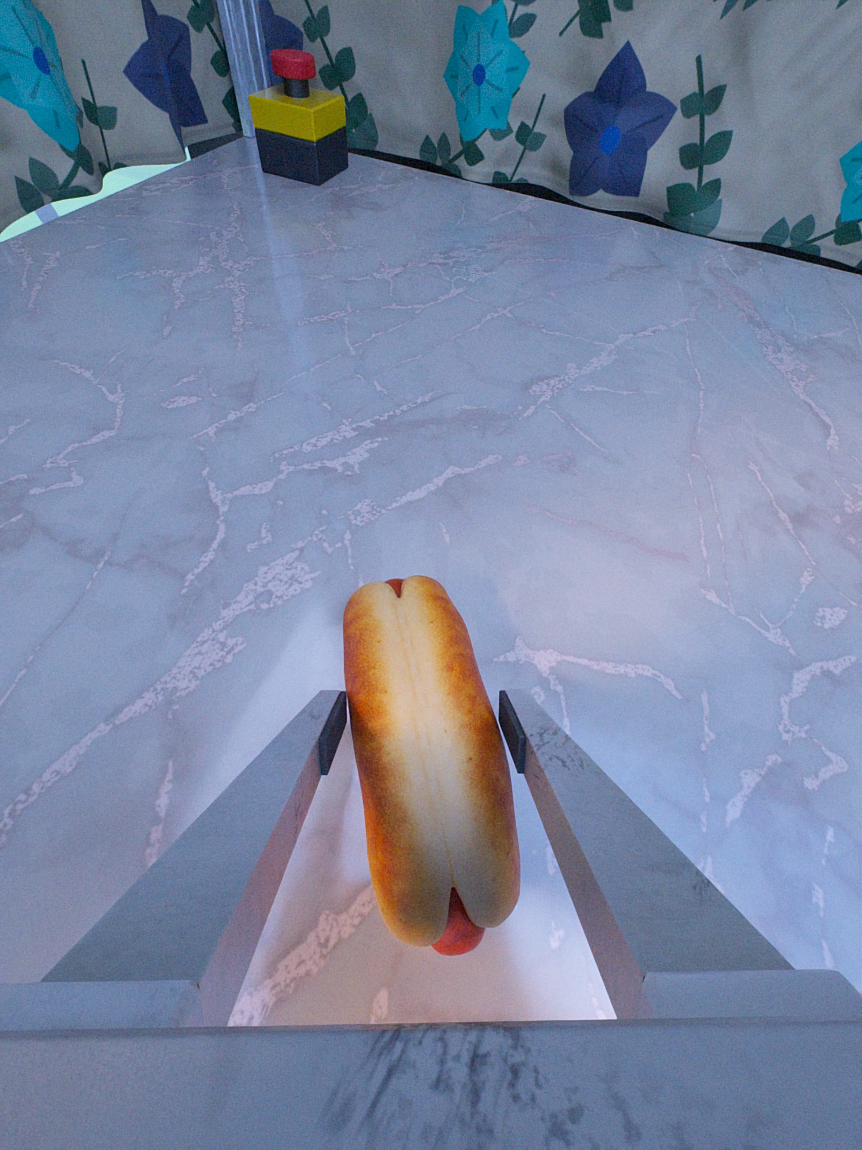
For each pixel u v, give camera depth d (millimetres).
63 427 238
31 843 140
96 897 134
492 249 399
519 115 449
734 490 254
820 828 161
